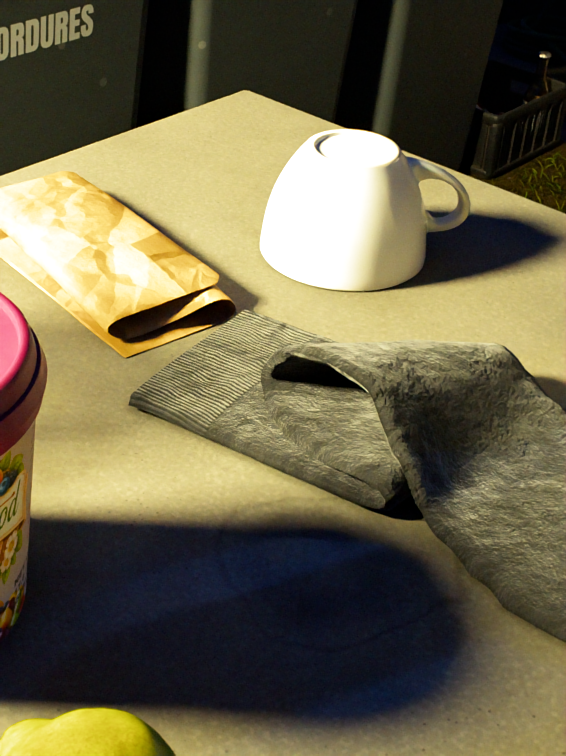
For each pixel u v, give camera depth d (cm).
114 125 186.3
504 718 42.4
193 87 197.6
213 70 197.6
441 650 44.9
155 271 63.9
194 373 58.3
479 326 64.2
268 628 45.5
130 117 188.1
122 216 69.0
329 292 66.6
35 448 54.1
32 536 49.3
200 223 72.9
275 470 53.4
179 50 194.9
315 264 66.4
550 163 289.6
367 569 48.4
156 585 47.2
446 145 266.3
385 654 44.6
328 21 213.3
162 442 54.8
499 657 44.7
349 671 43.9
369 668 44.0
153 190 76.5
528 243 72.3
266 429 54.8
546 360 61.7
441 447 52.3
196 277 63.9
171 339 61.9
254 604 46.5
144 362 60.2
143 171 78.8
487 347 57.5
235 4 193.9
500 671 44.2
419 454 51.3
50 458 53.5
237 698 42.7
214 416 55.4
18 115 170.8
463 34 249.5
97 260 64.6
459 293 67.0
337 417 54.6
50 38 168.6
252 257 69.6
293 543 49.5
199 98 199.0
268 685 43.2
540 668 44.4
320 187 65.5
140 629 45.2
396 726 41.9
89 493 51.6
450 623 46.1
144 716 41.9
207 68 196.4
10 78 166.6
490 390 55.2
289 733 41.5
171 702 42.4
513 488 51.9
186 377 58.0
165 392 56.9
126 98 185.5
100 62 177.9
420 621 46.1
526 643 45.4
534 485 52.1
